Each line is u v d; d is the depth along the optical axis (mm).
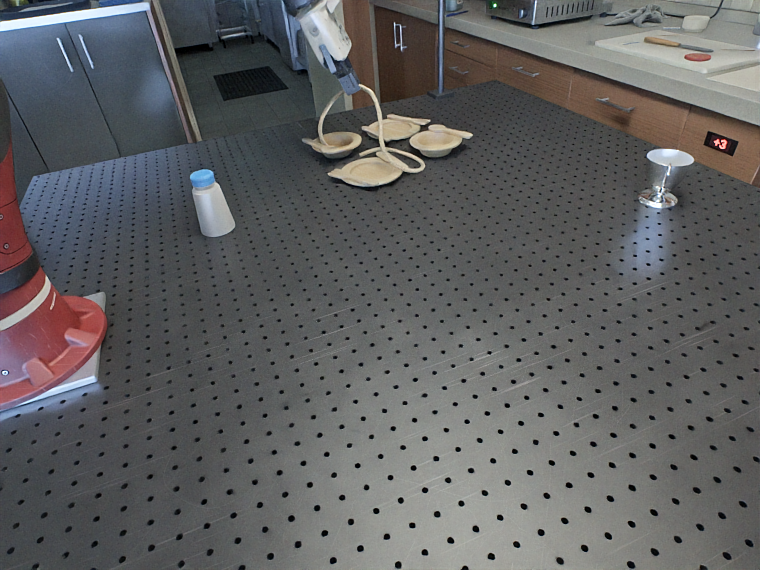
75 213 974
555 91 1600
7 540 445
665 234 750
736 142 1087
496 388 541
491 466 466
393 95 2952
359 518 436
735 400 502
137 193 1026
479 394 535
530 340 594
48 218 966
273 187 995
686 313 609
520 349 583
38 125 2101
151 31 2055
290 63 4819
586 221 798
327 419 525
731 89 1077
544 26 1751
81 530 447
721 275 662
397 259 754
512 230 794
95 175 1124
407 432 504
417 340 610
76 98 2095
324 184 987
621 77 1311
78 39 1982
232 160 1128
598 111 1448
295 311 674
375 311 660
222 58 5633
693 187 858
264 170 1067
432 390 545
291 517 446
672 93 1182
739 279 652
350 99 2323
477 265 725
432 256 753
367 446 494
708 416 489
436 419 513
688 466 449
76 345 620
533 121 1171
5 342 554
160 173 1102
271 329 648
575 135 1084
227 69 5172
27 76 1990
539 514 426
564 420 500
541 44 1571
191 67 5392
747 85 1089
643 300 635
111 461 504
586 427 491
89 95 2106
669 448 465
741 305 612
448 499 443
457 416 514
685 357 553
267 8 5285
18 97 2019
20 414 567
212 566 413
